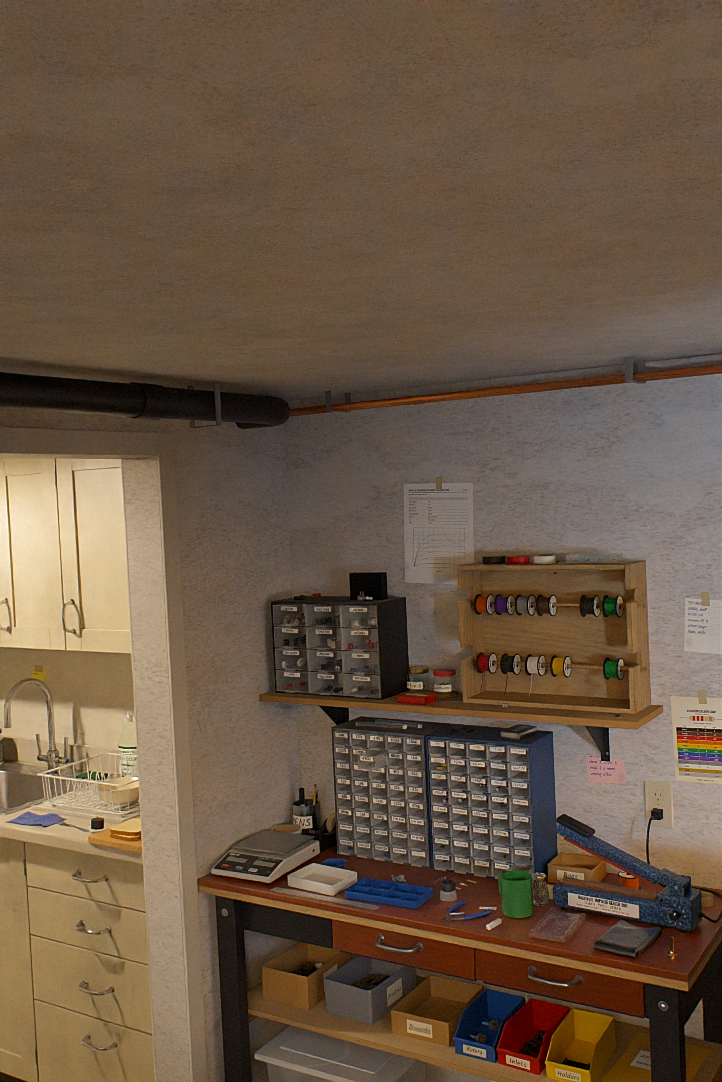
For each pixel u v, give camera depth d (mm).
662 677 2647
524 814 2675
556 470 2764
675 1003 2194
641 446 2643
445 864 2837
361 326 1887
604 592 2701
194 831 2839
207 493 2912
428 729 2882
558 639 2773
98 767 3831
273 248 1279
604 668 2625
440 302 1689
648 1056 2469
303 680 3193
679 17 698
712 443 2551
